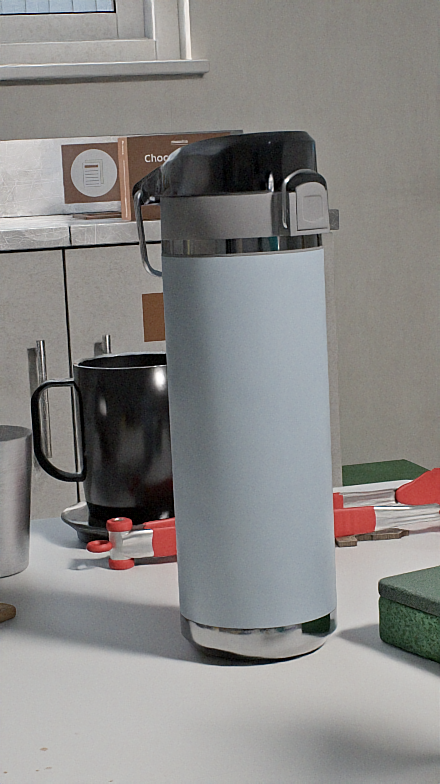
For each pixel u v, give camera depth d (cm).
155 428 101.9
